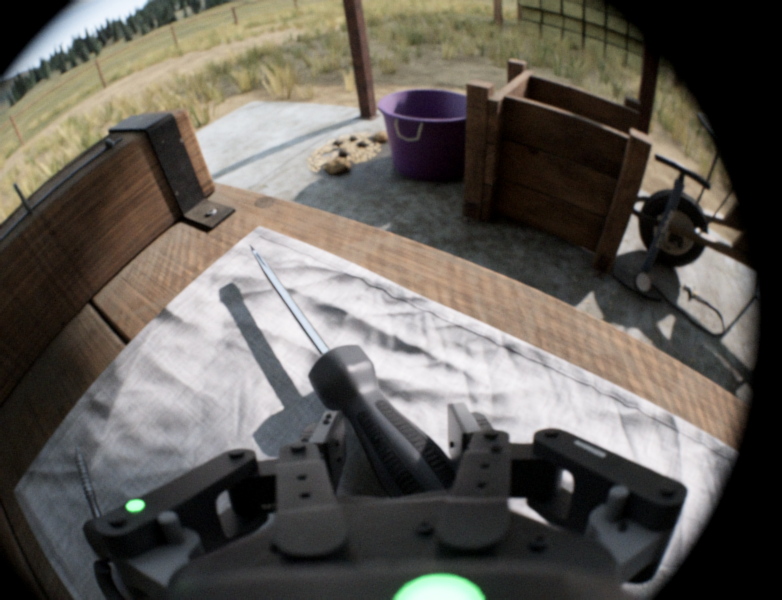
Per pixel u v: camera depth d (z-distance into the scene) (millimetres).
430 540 62
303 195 1838
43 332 225
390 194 1743
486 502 59
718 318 1012
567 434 94
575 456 80
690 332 1019
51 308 226
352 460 159
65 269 227
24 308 204
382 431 140
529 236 1452
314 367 162
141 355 214
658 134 2171
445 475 124
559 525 81
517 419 158
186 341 216
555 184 1250
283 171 2038
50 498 155
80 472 147
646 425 139
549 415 156
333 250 248
